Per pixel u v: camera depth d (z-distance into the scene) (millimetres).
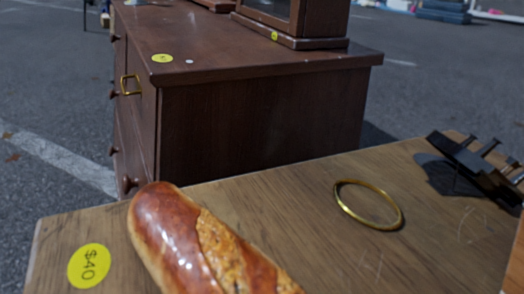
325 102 548
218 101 476
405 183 341
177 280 198
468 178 351
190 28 681
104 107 1860
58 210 1107
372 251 259
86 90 2079
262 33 645
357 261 250
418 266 247
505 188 303
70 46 3033
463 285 234
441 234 278
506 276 222
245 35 638
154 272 215
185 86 453
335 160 376
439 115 1924
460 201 318
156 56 483
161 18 777
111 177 1281
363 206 306
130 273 233
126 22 716
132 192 741
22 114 1744
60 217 280
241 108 492
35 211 1099
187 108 461
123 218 281
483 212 305
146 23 714
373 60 543
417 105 2050
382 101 2089
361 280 235
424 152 399
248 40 600
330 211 298
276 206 302
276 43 586
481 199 322
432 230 282
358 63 532
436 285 233
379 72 2646
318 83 535
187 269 199
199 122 472
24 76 2270
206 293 185
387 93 2222
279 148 533
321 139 562
